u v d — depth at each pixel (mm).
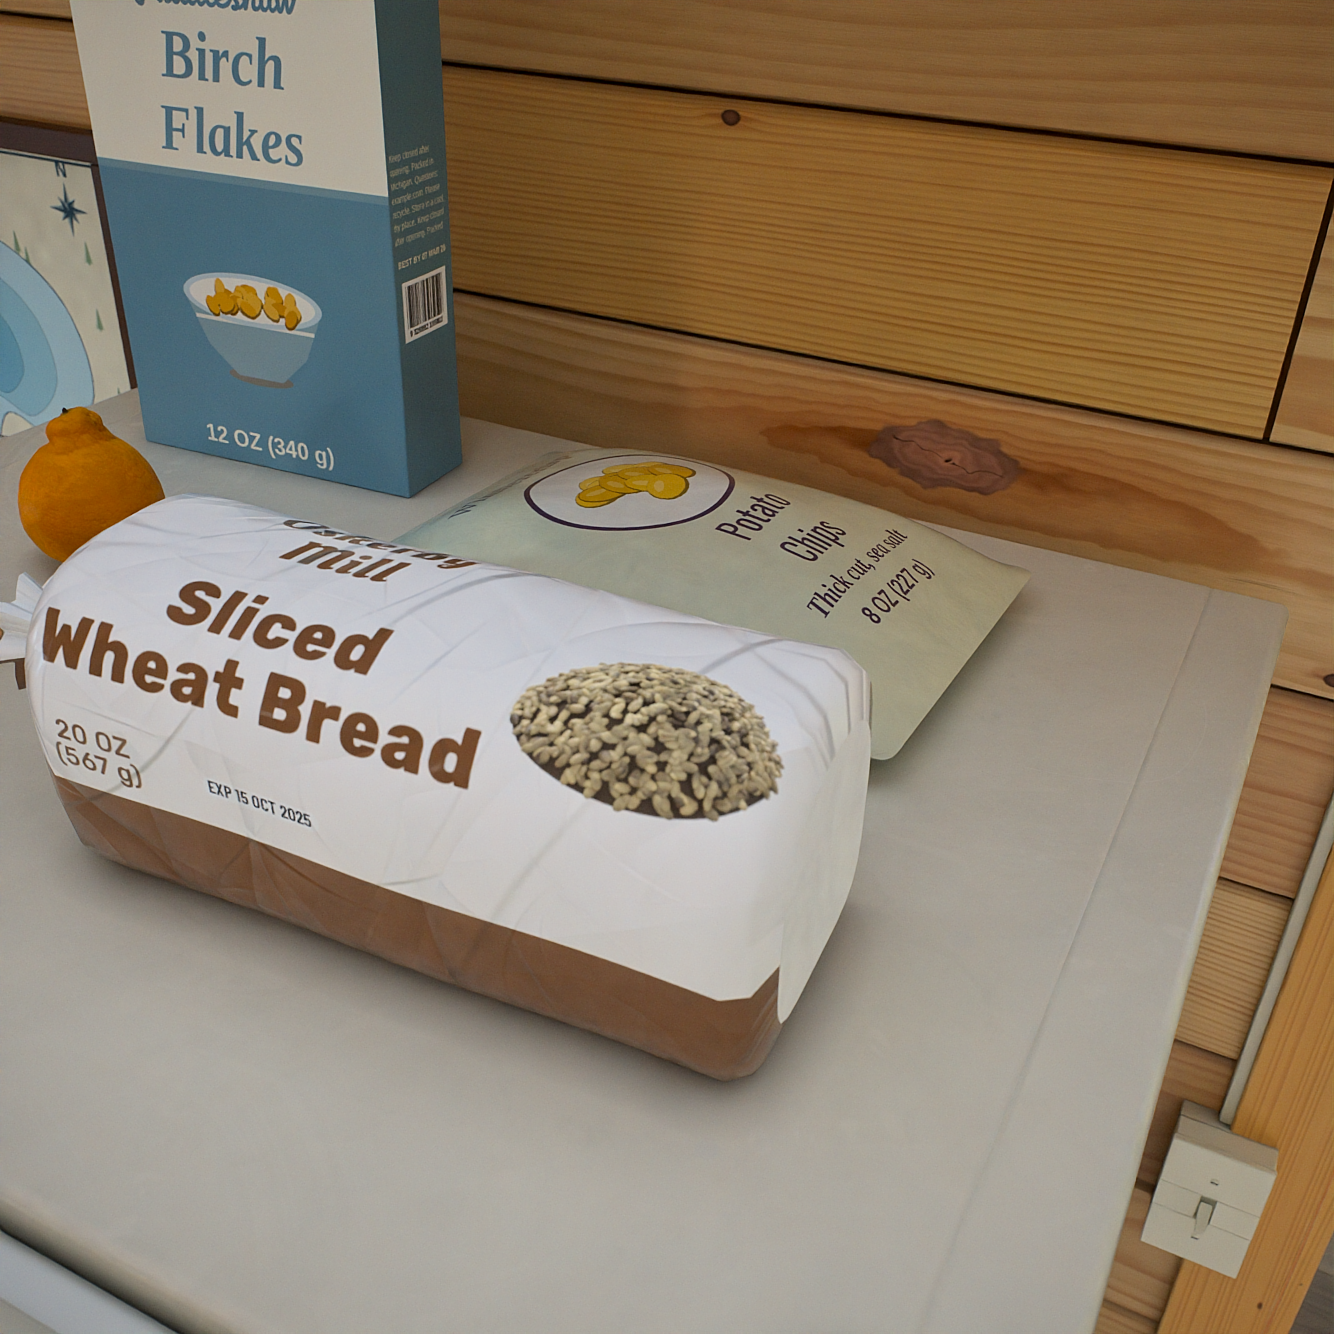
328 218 739
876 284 831
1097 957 491
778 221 841
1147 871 534
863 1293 373
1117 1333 1148
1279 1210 991
